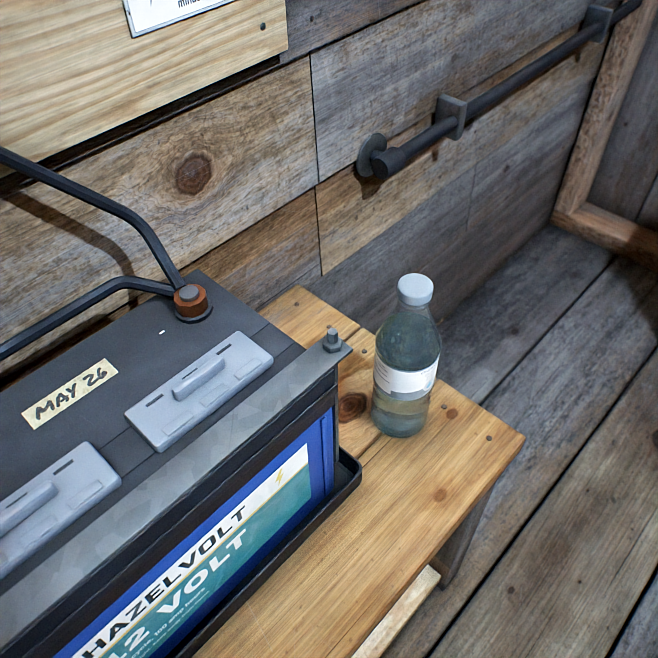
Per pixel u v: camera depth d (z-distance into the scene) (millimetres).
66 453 398
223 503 419
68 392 432
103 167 499
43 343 540
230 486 409
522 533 978
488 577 932
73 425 413
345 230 830
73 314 453
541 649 861
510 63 931
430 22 732
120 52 435
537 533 978
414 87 773
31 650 332
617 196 1453
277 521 514
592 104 1280
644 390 1167
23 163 404
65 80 416
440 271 1177
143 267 583
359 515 573
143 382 437
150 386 434
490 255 1342
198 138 557
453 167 975
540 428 1114
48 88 410
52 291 521
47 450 400
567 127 1286
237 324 474
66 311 450
